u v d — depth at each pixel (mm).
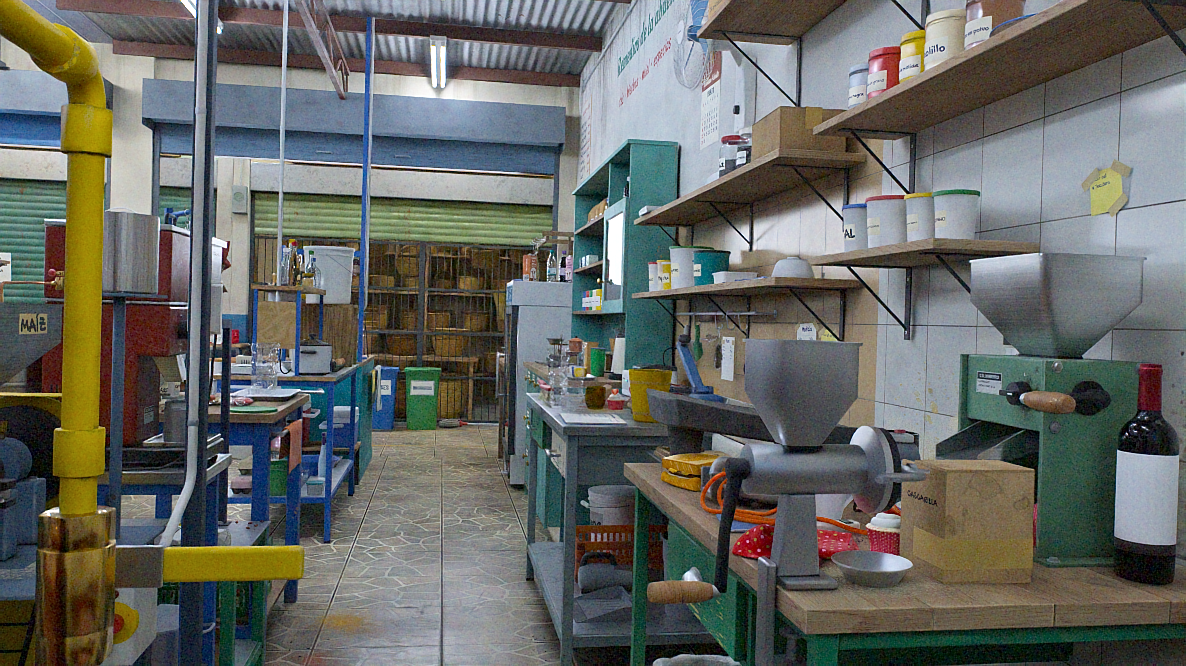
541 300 6379
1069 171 1672
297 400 3525
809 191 2864
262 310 4673
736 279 3063
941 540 1232
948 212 1772
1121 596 1194
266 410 3057
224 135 7506
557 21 6512
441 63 7067
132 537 1838
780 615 1249
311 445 6145
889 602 1138
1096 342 1434
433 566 4363
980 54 1562
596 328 6269
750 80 3375
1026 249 1723
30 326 1583
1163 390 1441
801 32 2908
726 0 2682
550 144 7781
